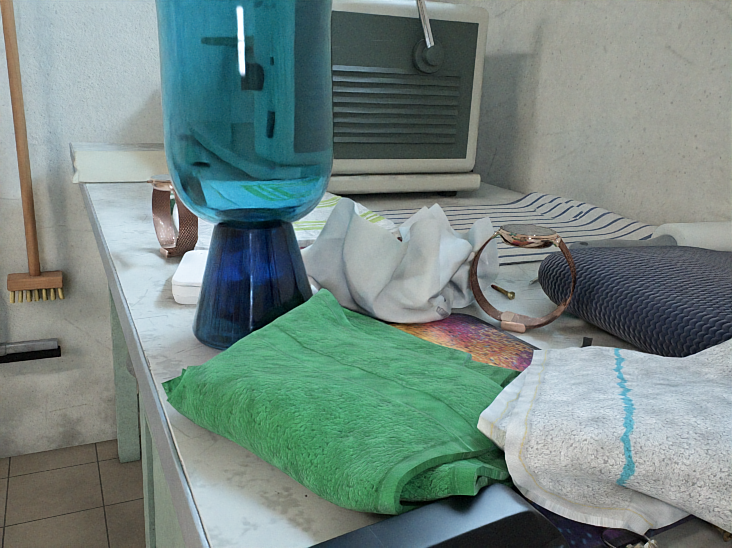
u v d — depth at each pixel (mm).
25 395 1740
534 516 275
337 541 257
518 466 298
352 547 254
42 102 1570
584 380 367
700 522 313
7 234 1618
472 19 1022
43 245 1657
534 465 297
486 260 547
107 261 689
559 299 560
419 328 522
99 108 1621
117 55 1605
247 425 333
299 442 315
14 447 1767
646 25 940
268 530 291
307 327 426
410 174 1063
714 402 319
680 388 342
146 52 1628
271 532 290
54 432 1797
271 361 378
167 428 370
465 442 315
